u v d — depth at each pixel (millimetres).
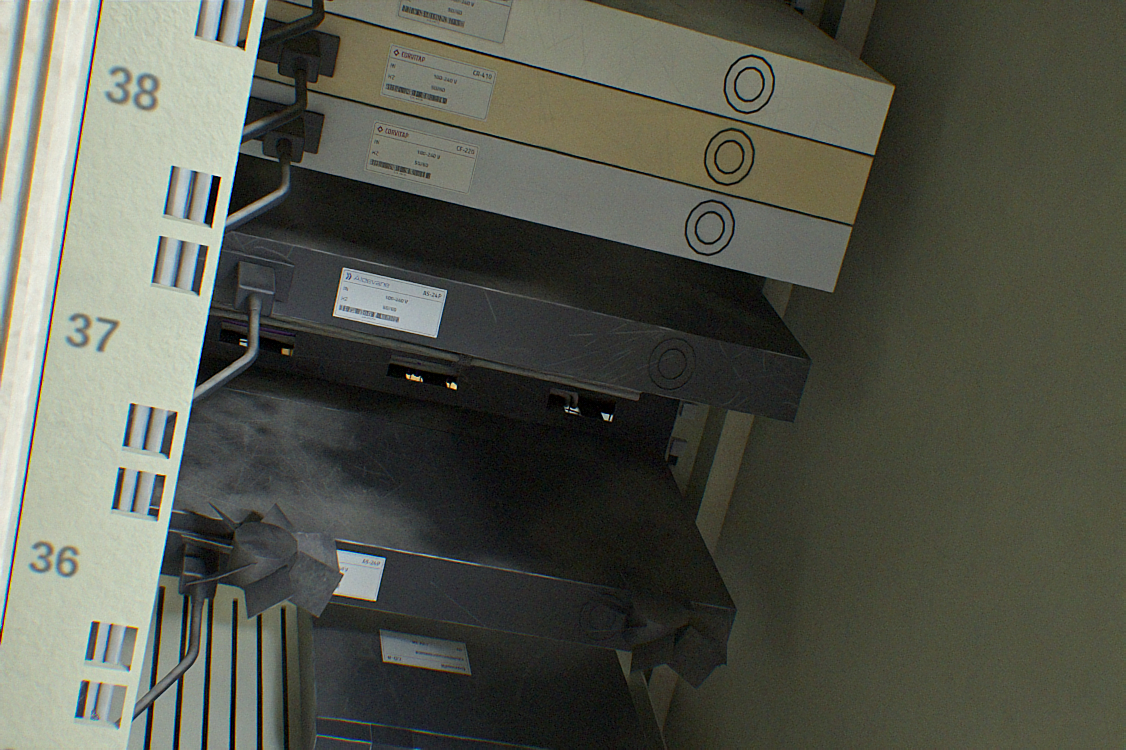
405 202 1143
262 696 1187
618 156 1021
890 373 1099
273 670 1219
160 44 291
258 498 1089
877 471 1094
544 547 1146
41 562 319
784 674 1182
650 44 1001
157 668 1181
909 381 1071
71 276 302
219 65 294
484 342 1045
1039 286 936
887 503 1072
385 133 988
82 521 318
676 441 1355
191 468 1099
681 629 1049
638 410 1350
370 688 1150
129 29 289
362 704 1130
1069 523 868
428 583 1094
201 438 1142
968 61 1066
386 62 974
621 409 1347
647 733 1281
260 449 1153
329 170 989
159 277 433
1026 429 924
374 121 984
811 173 1049
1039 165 958
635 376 1073
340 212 1082
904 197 1124
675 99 1016
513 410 1329
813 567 1165
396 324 1029
